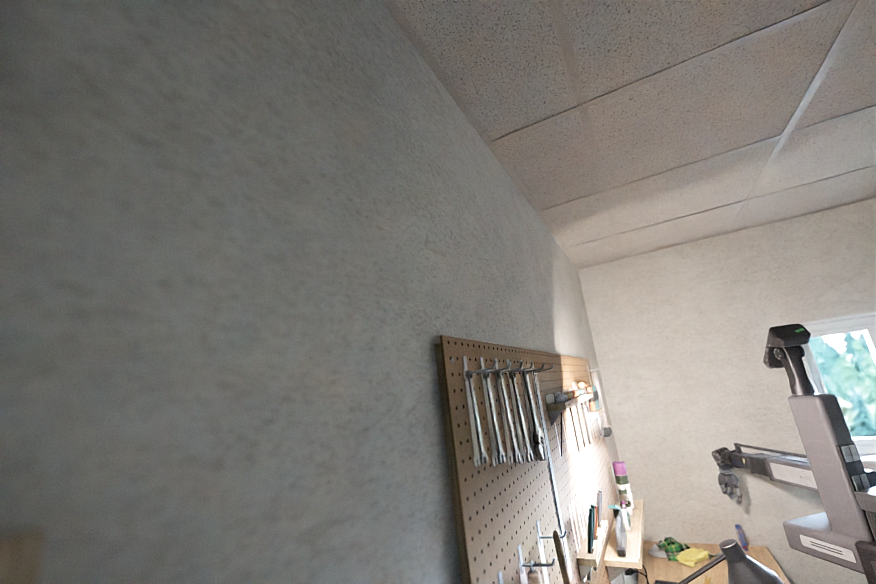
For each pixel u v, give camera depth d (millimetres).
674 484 2263
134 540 233
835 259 2108
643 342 2468
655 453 2334
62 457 213
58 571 202
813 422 1265
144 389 255
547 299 1528
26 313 213
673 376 2360
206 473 277
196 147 327
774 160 1549
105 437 231
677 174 1563
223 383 302
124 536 229
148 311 267
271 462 323
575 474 1185
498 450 670
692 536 2183
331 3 576
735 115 1232
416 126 756
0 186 216
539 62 934
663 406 2357
